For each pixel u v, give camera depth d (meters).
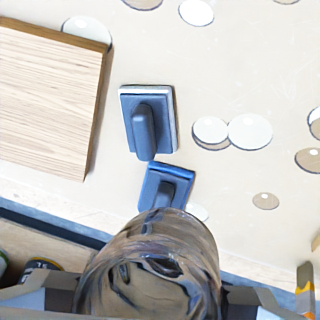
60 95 0.552
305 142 0.559
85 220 0.723
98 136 0.610
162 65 0.528
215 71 0.521
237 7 0.469
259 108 0.541
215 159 0.600
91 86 0.537
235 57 0.505
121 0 0.487
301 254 0.686
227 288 0.144
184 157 0.607
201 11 0.479
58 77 0.537
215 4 0.472
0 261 2.168
